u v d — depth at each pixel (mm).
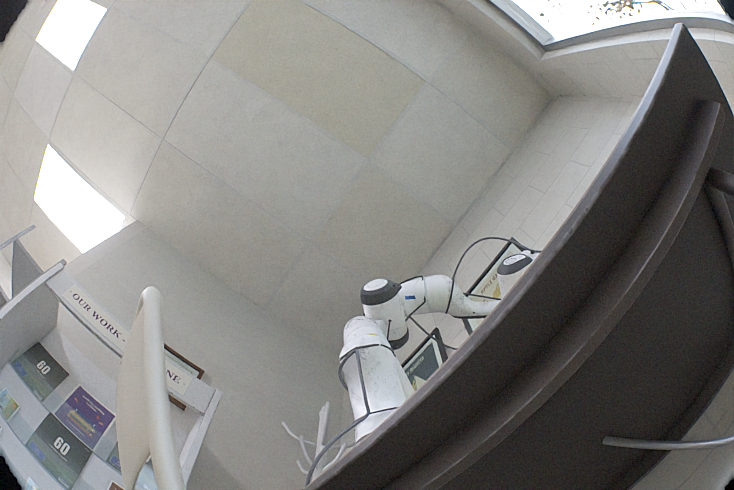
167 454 197
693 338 374
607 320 301
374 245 2397
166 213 2291
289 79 2048
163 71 1970
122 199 2243
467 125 2160
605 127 1396
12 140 1951
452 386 368
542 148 1880
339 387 2345
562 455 426
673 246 324
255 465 1420
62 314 1242
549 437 408
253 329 2279
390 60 2026
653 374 387
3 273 2211
